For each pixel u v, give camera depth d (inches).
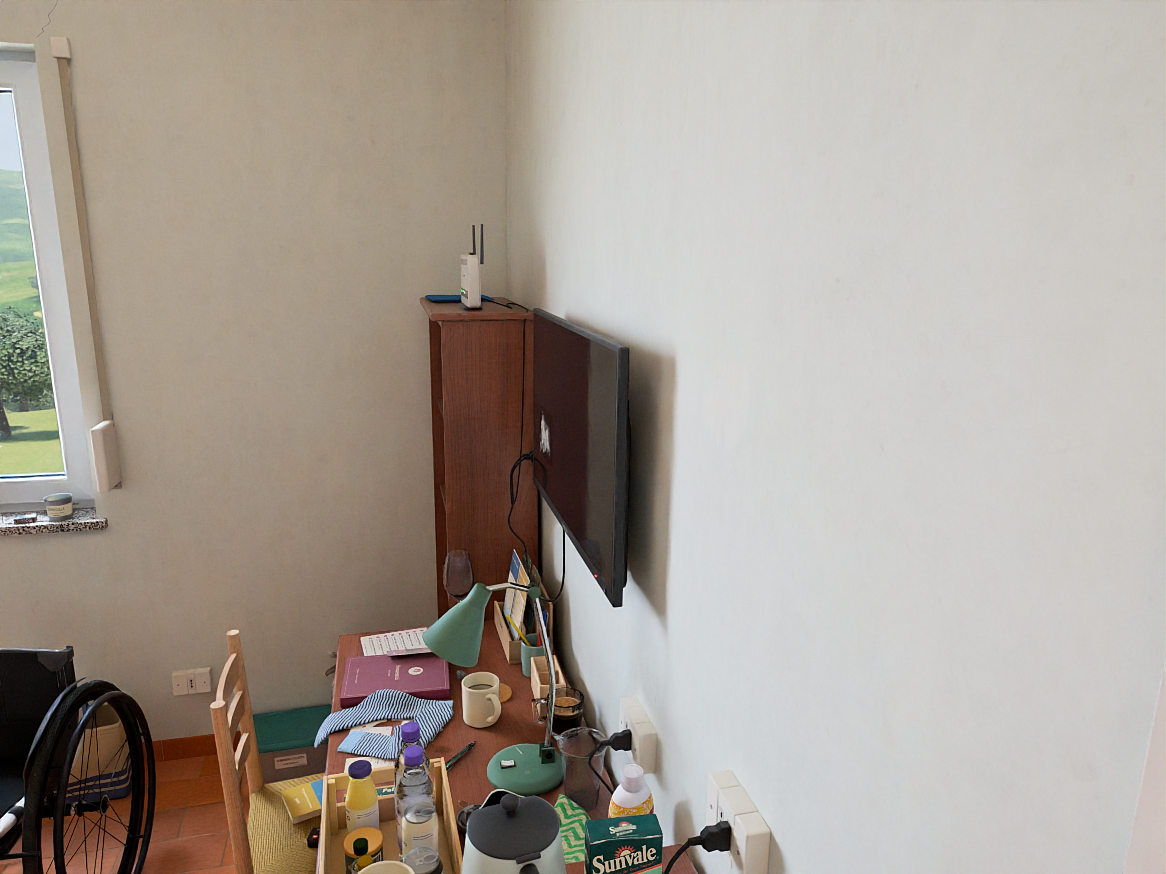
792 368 33.73
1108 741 19.46
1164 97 17.38
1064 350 20.22
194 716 111.61
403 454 110.27
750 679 39.07
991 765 23.36
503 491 88.36
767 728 37.49
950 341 24.27
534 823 38.47
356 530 111.11
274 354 103.33
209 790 106.05
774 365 35.27
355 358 105.85
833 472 30.97
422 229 104.18
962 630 24.30
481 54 101.10
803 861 34.65
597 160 61.87
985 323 22.83
